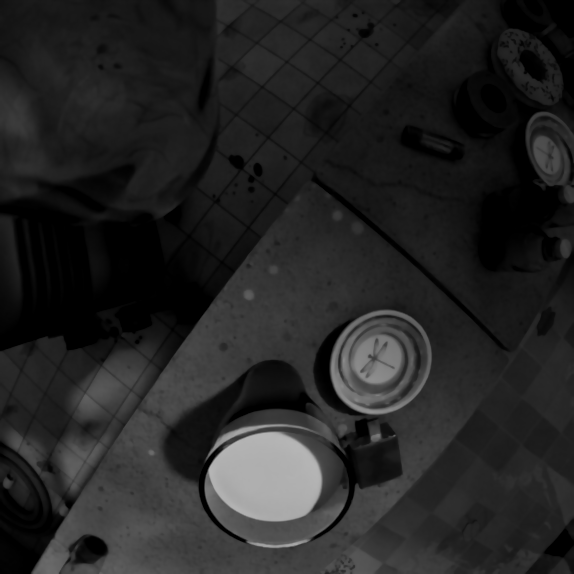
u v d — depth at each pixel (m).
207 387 0.292
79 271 0.510
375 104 0.289
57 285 0.442
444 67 0.290
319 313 0.295
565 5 0.270
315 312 0.294
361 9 1.097
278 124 1.109
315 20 1.090
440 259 0.300
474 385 0.310
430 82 0.290
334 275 0.294
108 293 0.566
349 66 1.111
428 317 0.302
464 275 0.303
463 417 0.311
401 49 1.118
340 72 1.110
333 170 0.289
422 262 0.302
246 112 1.099
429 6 1.112
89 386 1.119
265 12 1.075
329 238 0.291
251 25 1.076
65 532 0.292
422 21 1.115
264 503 0.166
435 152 0.294
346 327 0.274
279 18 1.081
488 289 0.305
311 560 0.312
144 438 0.291
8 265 0.348
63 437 1.122
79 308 0.516
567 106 0.302
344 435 0.303
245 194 1.117
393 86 0.288
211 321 0.289
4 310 0.345
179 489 0.297
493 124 0.264
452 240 0.300
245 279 0.289
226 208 1.116
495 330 0.310
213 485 0.162
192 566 0.304
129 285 0.592
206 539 0.302
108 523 0.294
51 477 1.127
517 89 0.273
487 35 0.290
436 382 0.306
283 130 1.112
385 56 1.116
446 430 0.311
